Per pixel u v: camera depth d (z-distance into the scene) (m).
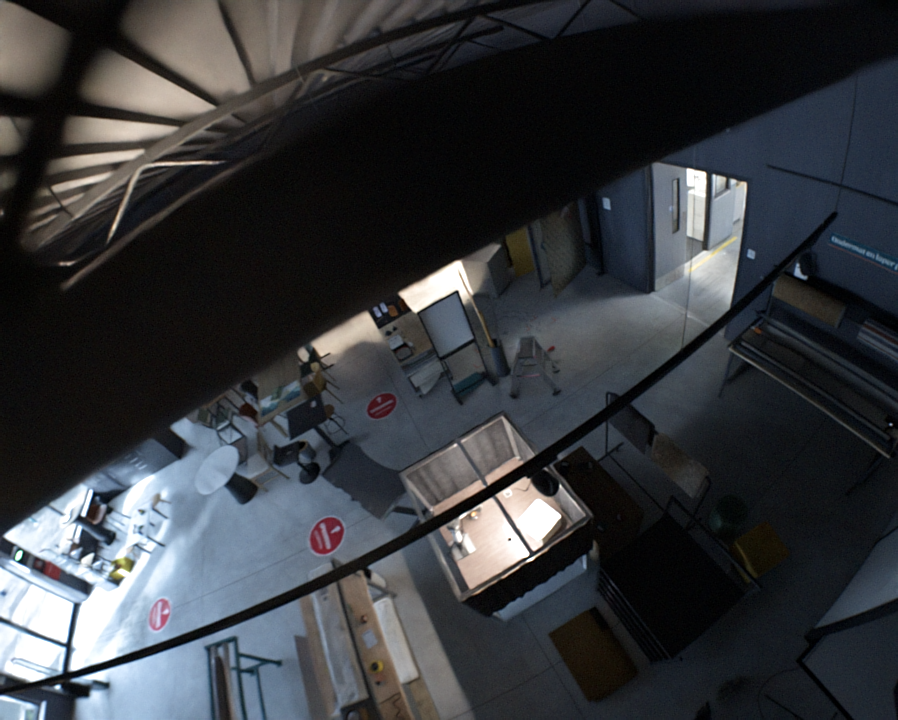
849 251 2.391
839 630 1.504
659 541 2.314
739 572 2.556
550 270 5.990
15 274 0.120
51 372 0.118
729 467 3.344
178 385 0.147
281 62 1.887
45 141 0.102
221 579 4.411
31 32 0.347
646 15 0.139
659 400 4.333
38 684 0.935
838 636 1.701
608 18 0.134
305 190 0.131
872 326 2.203
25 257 0.120
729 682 1.938
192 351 0.143
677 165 3.930
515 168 0.159
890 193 1.789
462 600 2.120
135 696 3.131
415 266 0.166
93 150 1.376
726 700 1.830
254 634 3.668
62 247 4.286
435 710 2.509
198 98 1.663
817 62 0.203
